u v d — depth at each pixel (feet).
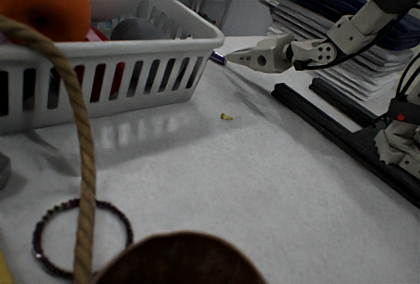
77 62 0.935
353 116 1.756
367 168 1.406
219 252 0.627
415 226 1.205
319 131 1.536
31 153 0.940
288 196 1.125
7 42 0.947
